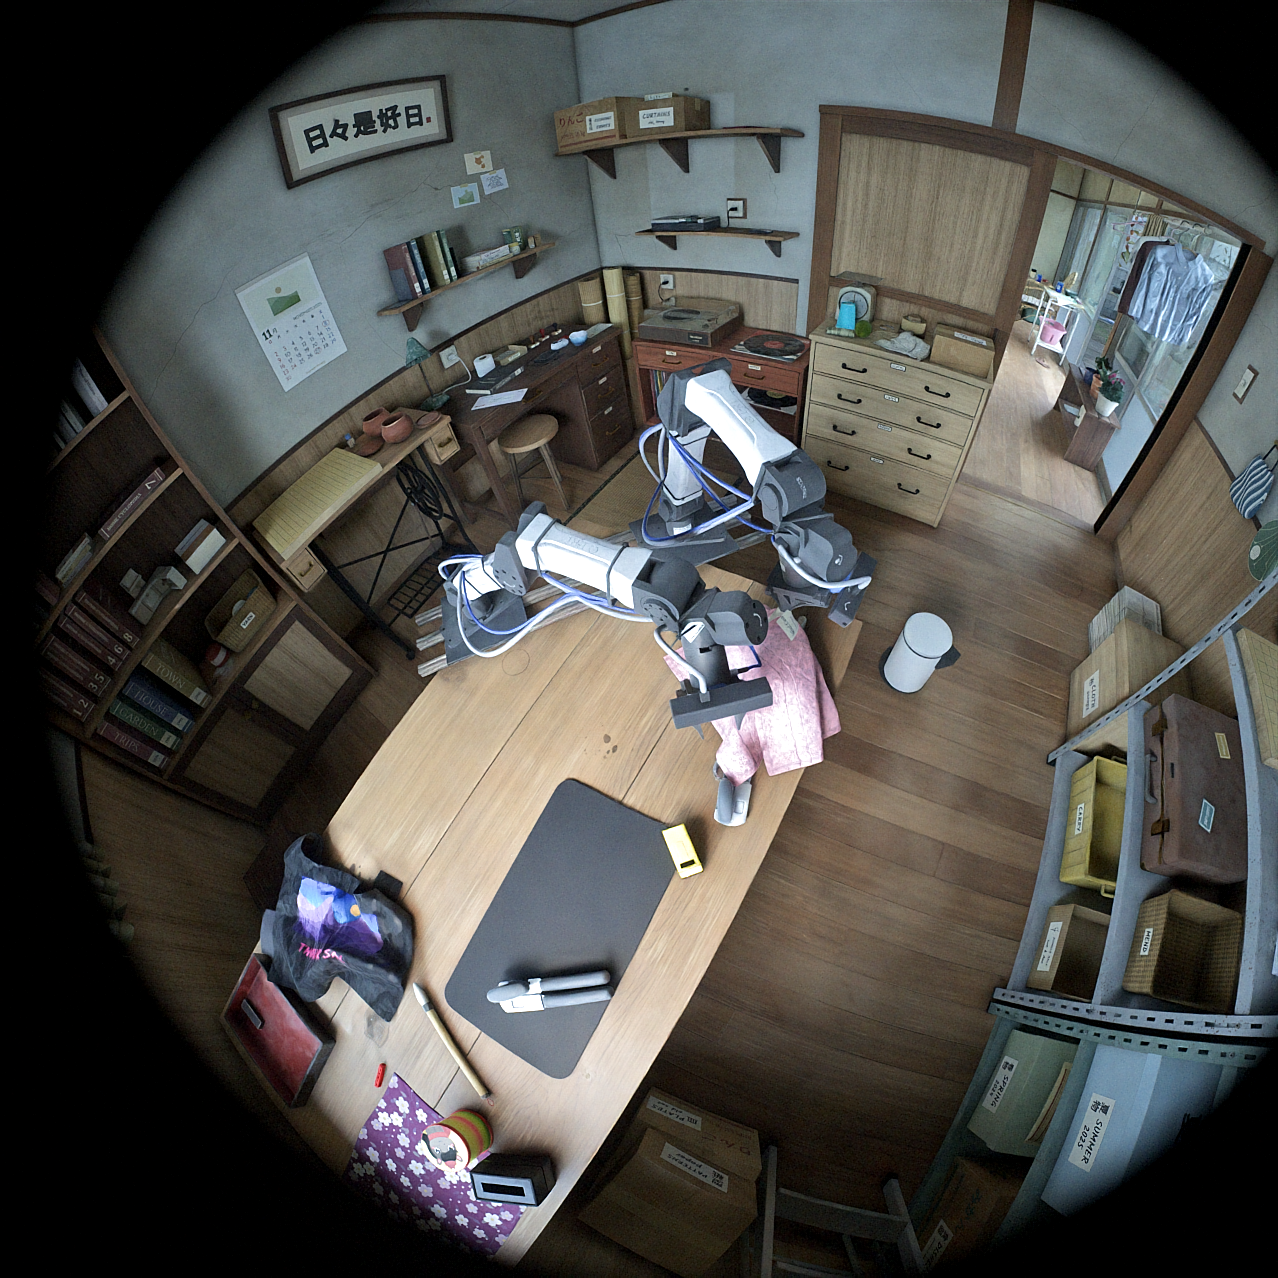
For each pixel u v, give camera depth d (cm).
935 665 144.7
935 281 161.6
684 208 181.6
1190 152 63.9
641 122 130.2
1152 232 141.6
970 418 162.6
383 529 173.7
